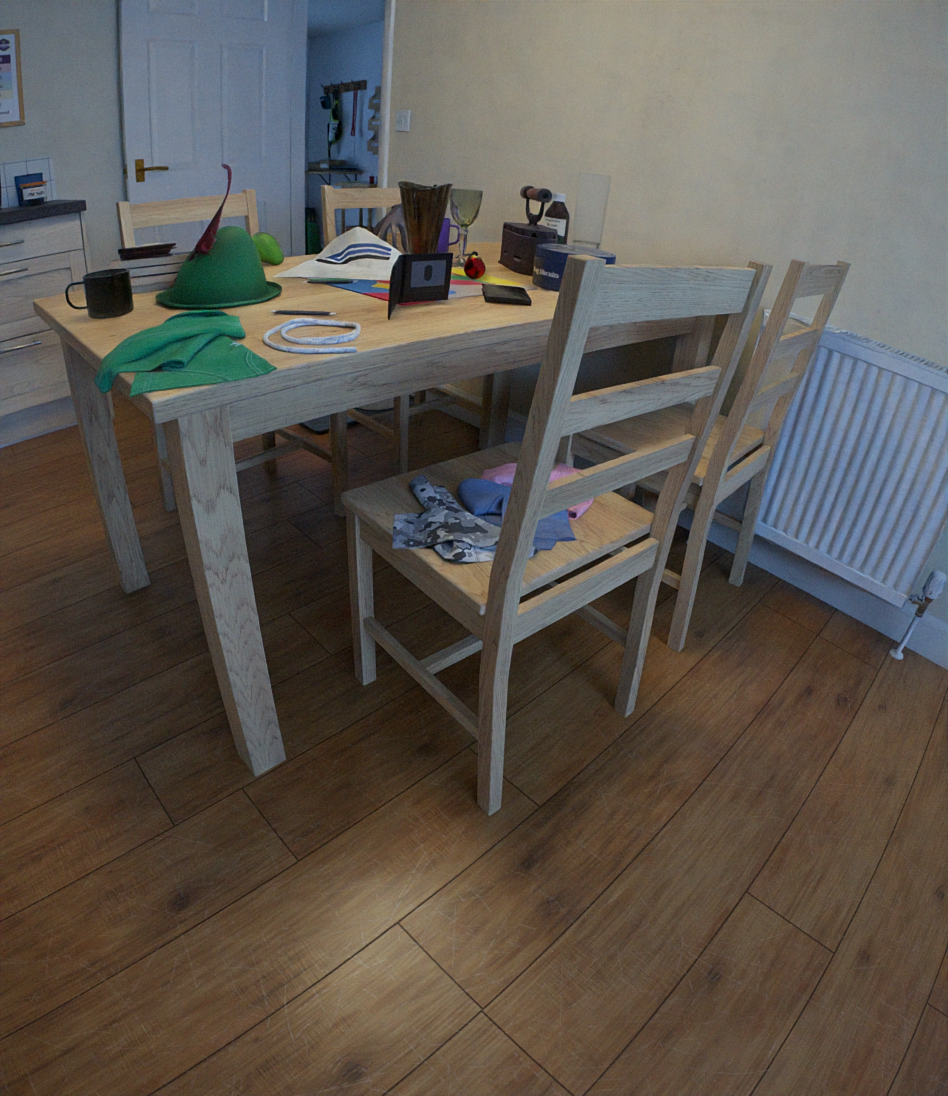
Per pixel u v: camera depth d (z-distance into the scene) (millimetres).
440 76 1980
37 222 1839
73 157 2199
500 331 989
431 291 1079
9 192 2075
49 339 2080
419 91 2075
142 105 2184
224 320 843
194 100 2338
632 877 1001
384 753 1193
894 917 915
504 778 1166
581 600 1001
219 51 2281
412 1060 732
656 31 1407
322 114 5548
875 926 904
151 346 756
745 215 1483
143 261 1121
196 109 2367
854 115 1175
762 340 1076
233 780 1101
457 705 1067
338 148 5576
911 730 1300
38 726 1131
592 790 1153
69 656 1306
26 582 1505
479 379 2443
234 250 1000
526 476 728
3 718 1130
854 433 1393
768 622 1616
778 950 881
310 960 841
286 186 2929
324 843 1016
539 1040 767
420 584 1013
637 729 1287
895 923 905
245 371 722
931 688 1423
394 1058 732
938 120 1046
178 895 897
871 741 1272
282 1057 713
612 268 602
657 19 1387
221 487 805
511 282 1319
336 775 1138
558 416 679
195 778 1092
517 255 1431
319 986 809
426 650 1444
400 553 1031
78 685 1239
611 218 1772
